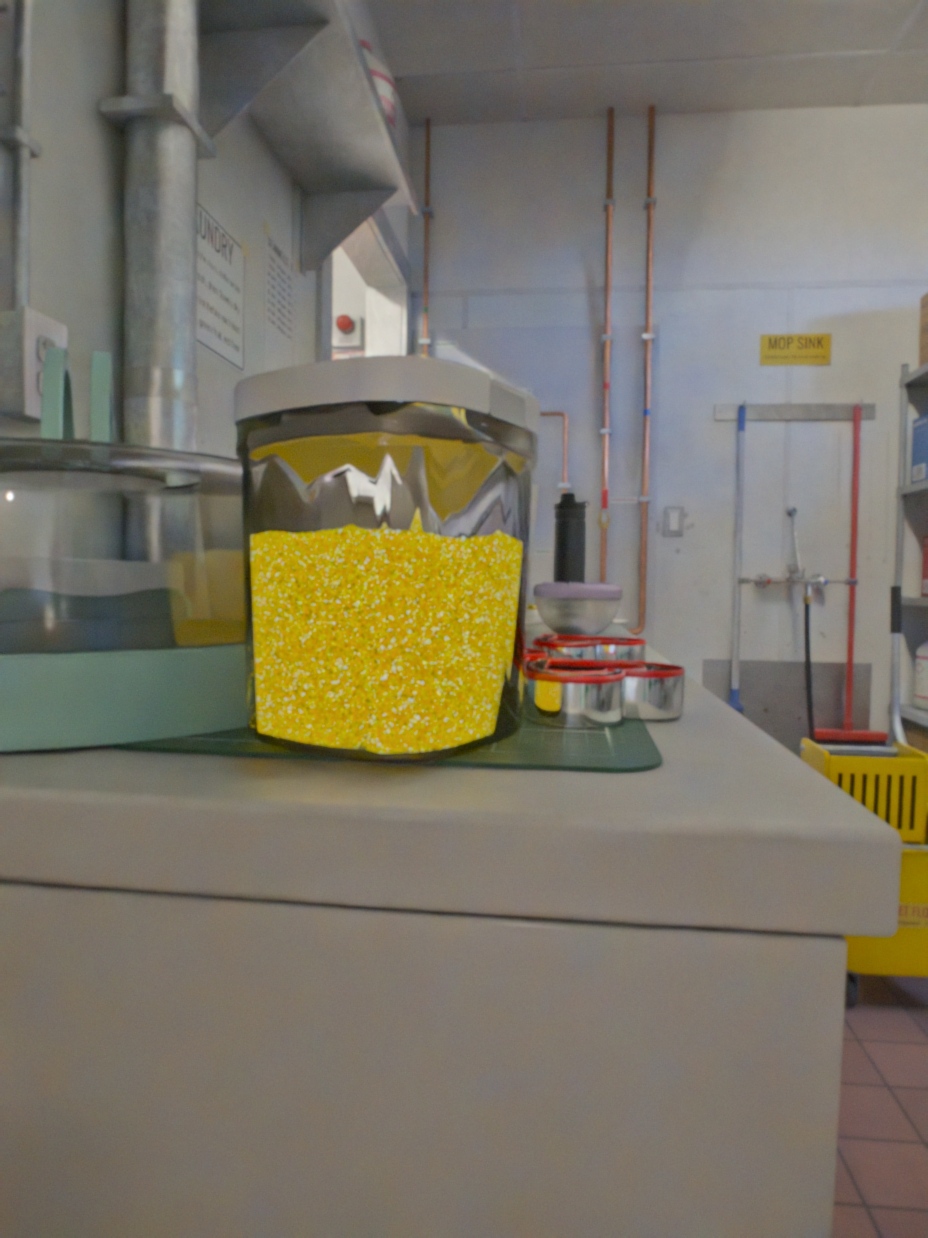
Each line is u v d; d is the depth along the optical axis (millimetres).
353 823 251
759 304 2882
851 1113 1437
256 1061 258
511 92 2776
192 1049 261
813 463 2885
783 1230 240
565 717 376
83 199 980
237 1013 258
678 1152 243
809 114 2830
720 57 2562
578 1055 245
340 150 1617
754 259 2877
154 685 336
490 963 247
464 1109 250
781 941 236
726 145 2870
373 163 1668
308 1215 259
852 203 2826
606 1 2318
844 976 235
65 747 318
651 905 240
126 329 1040
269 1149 259
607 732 368
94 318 1012
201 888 258
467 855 247
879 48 2492
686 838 238
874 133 2806
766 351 2883
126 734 329
